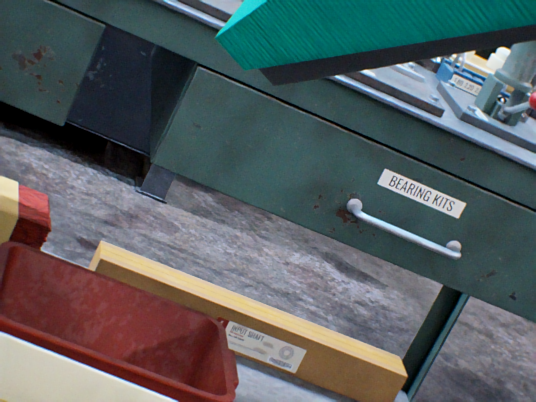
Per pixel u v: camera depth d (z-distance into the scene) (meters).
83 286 2.244
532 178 1.898
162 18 1.775
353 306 3.816
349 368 2.573
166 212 3.827
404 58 0.062
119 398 0.652
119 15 1.768
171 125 1.827
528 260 1.941
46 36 1.770
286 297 3.639
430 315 2.700
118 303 2.260
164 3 1.756
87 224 3.470
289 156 1.856
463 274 1.940
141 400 0.653
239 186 1.865
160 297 2.279
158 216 3.767
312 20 0.062
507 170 1.891
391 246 1.915
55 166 3.759
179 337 2.292
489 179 1.893
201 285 2.539
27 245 2.227
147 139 3.849
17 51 1.773
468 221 1.912
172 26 1.779
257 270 3.730
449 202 1.899
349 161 1.866
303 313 3.587
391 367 2.596
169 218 3.792
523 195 1.906
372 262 4.274
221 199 4.164
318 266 3.998
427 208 1.900
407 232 1.867
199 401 2.033
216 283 3.501
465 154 1.877
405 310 3.990
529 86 1.990
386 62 0.063
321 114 1.839
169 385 2.003
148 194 3.869
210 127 1.832
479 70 2.390
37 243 2.346
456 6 0.054
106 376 0.648
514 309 1.967
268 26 0.065
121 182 3.887
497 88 1.981
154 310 2.273
